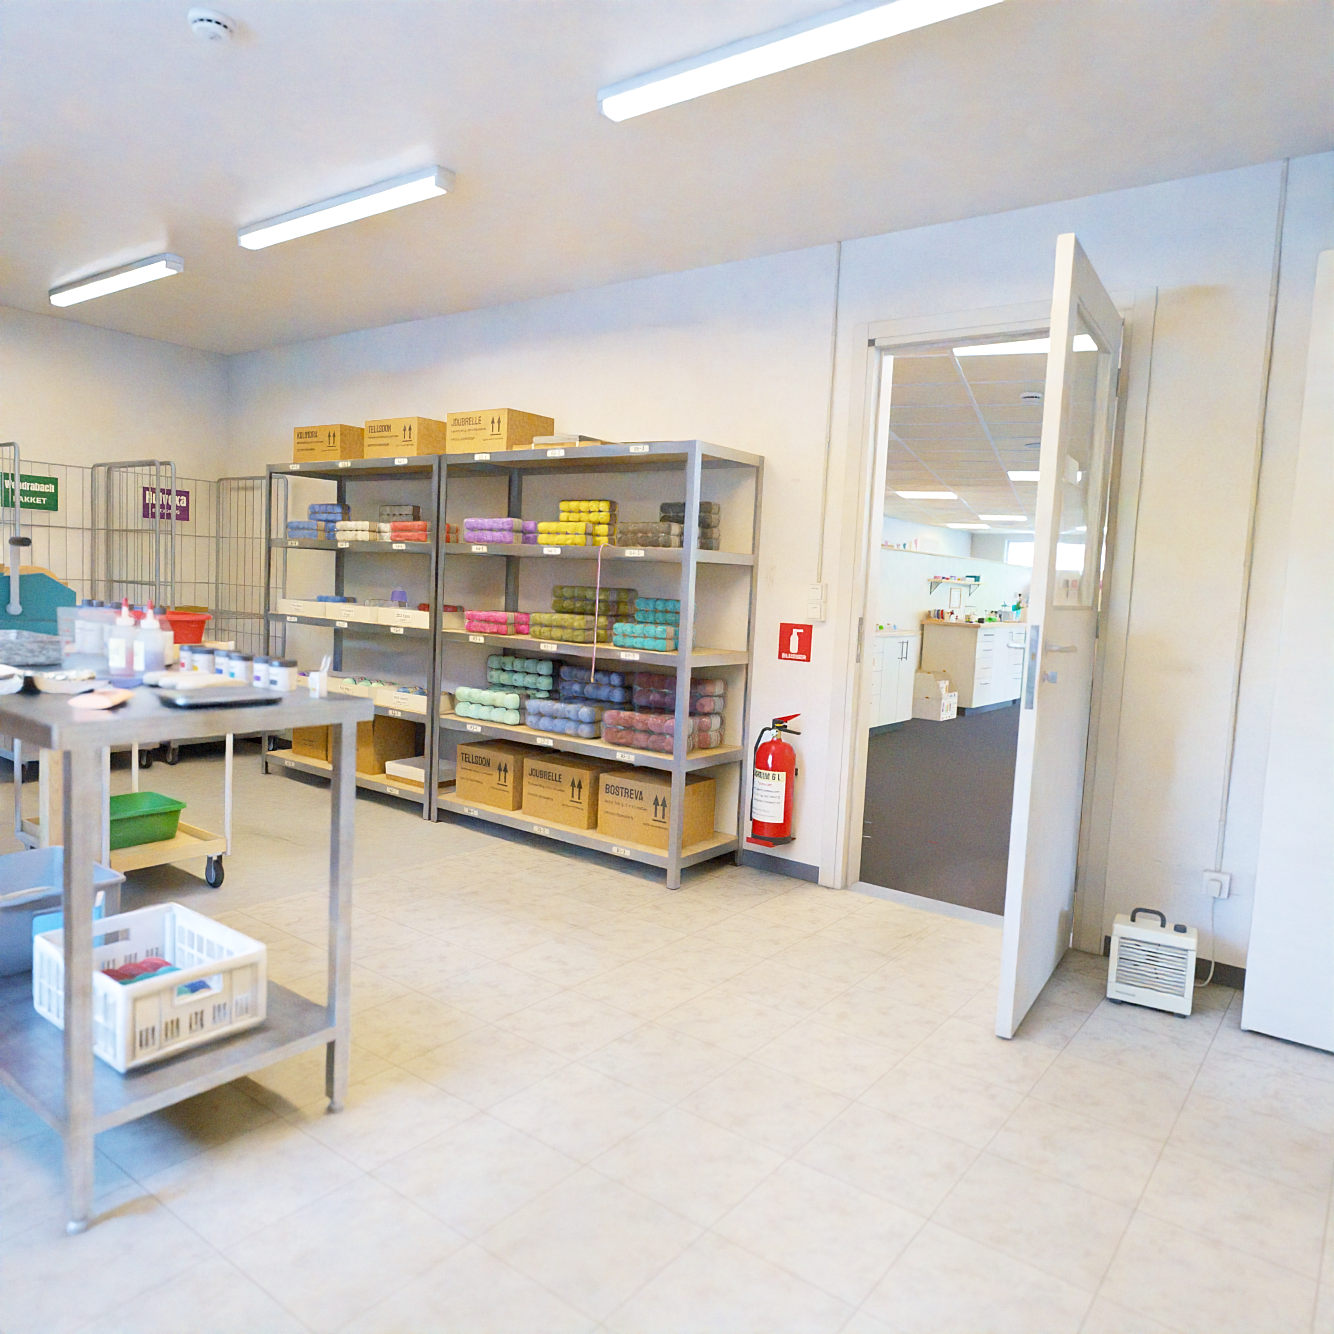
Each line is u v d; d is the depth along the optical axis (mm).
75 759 1635
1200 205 3036
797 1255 1742
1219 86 2508
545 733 4211
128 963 2174
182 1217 1765
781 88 2624
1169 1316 1637
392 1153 1987
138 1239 1703
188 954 2268
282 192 3535
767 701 4040
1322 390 2577
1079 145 2871
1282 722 2658
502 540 4326
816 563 3881
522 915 3403
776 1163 2016
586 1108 2190
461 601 5140
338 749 2055
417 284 4603
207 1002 1982
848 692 3809
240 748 6160
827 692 3873
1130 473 3171
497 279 4463
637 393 4388
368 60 2581
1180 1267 1759
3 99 2907
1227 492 3021
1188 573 3094
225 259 4360
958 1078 2406
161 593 6198
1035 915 2770
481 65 2579
